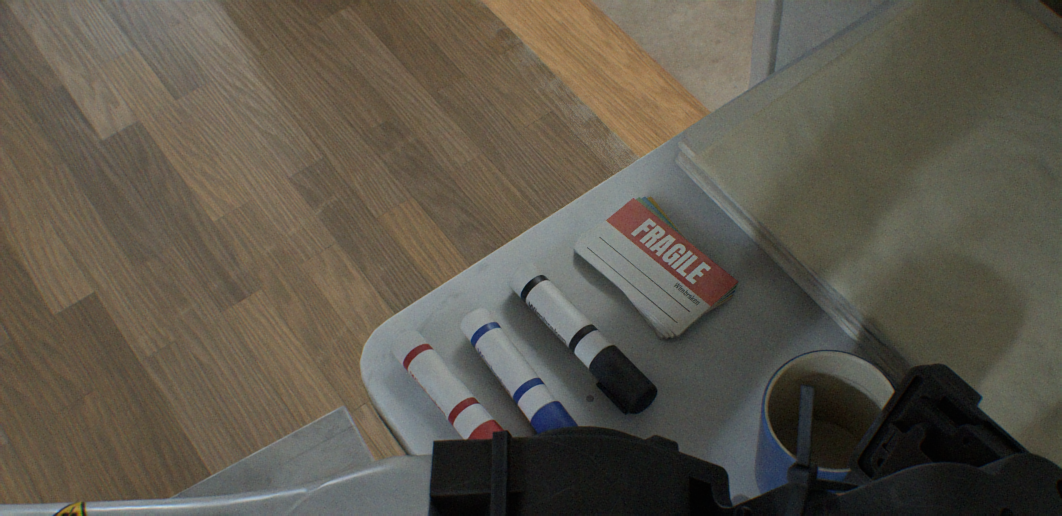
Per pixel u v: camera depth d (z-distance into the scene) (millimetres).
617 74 1960
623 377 823
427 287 1774
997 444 408
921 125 905
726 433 824
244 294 1784
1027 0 964
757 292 880
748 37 1992
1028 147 889
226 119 1959
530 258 905
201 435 1669
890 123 907
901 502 289
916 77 929
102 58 2042
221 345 1741
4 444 1677
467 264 1791
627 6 2042
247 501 317
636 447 315
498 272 900
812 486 309
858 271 842
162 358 1735
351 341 1734
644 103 1926
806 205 873
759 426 746
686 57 1977
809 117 914
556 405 817
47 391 1717
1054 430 774
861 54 943
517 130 1917
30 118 1981
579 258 903
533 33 2015
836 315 855
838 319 854
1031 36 944
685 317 862
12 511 324
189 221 1858
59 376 1729
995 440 409
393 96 1966
